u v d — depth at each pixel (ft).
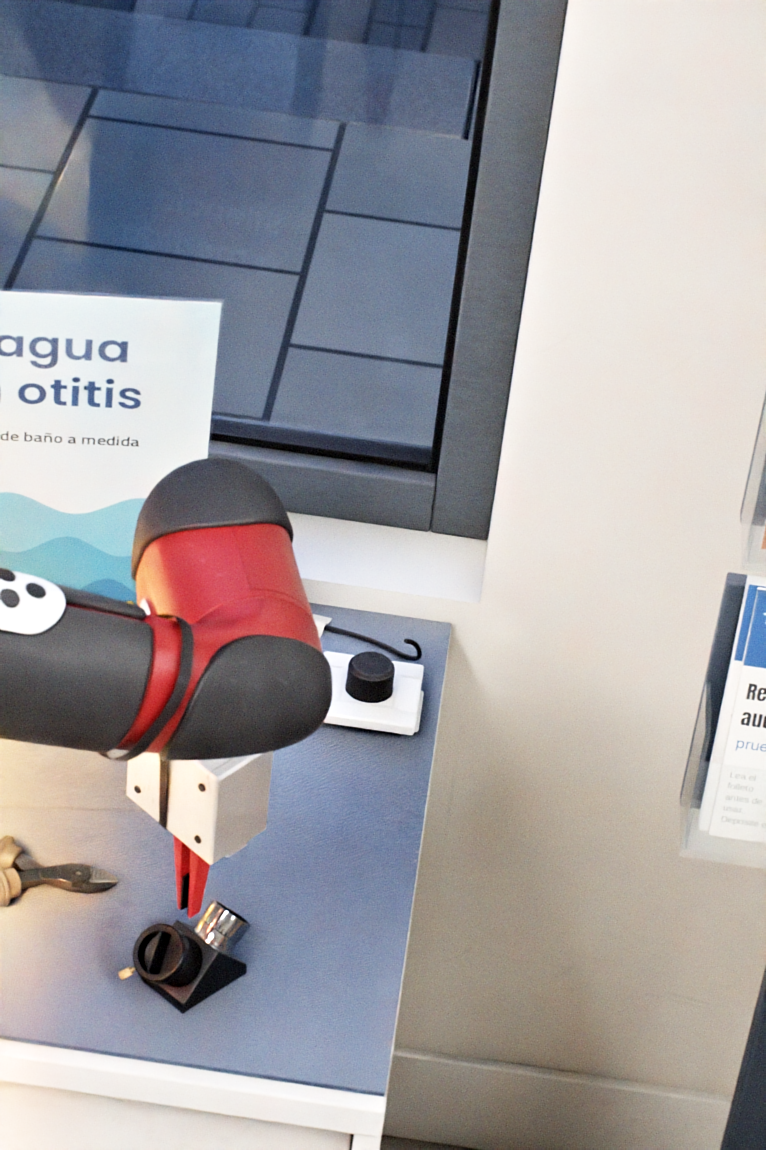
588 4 6.335
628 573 7.224
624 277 6.728
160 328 5.969
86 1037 5.975
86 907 6.311
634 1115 8.298
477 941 8.020
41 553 6.447
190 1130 6.132
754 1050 7.273
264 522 5.175
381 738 6.925
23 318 5.930
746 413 6.909
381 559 7.455
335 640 7.243
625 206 6.618
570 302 6.784
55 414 6.125
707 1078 8.232
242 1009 6.092
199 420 6.168
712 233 6.634
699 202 6.591
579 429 6.989
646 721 7.495
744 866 7.748
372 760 6.850
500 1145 8.434
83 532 6.404
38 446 6.201
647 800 7.651
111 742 4.793
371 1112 5.907
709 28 6.336
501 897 7.913
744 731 6.496
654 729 7.507
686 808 6.577
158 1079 5.921
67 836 6.505
